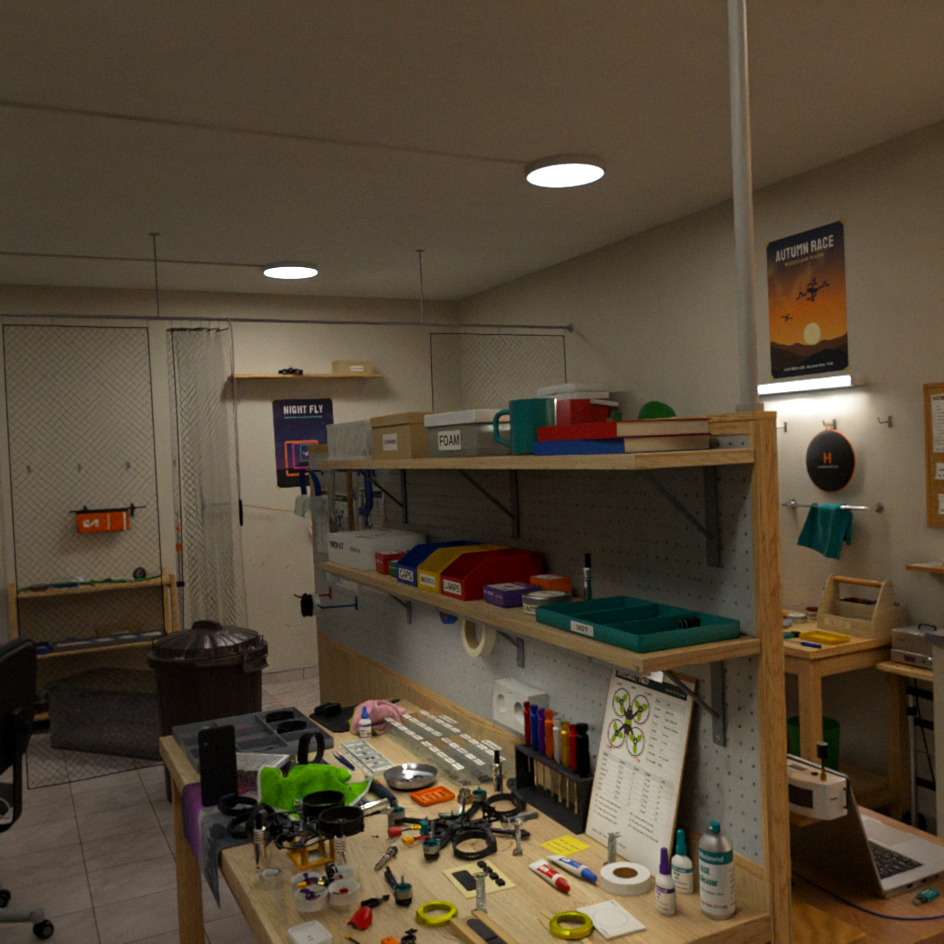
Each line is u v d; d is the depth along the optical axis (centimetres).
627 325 498.7
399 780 183.0
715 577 134.7
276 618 623.4
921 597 345.3
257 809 156.0
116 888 331.7
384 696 259.9
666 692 144.5
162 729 409.6
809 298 385.6
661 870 128.9
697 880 138.2
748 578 128.6
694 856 142.0
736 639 126.9
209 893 324.9
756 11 237.6
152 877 339.2
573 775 159.4
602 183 389.4
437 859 149.0
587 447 130.8
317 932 127.2
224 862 154.1
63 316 425.5
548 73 271.7
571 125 316.8
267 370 619.2
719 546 133.6
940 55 270.5
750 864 131.0
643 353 487.5
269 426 620.1
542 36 246.9
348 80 270.6
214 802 175.5
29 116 288.1
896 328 349.0
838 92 296.5
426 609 230.3
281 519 624.3
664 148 346.1
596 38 249.5
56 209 394.1
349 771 185.7
